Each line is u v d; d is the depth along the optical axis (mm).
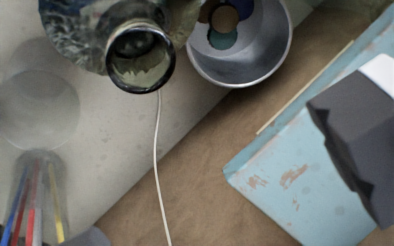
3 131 603
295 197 339
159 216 577
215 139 592
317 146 326
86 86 600
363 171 75
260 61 574
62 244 87
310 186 338
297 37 598
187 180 581
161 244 543
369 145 73
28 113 600
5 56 568
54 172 637
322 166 333
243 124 570
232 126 583
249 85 552
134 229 597
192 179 576
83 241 85
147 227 581
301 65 559
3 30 556
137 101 619
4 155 616
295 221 348
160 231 558
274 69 550
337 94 82
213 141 592
